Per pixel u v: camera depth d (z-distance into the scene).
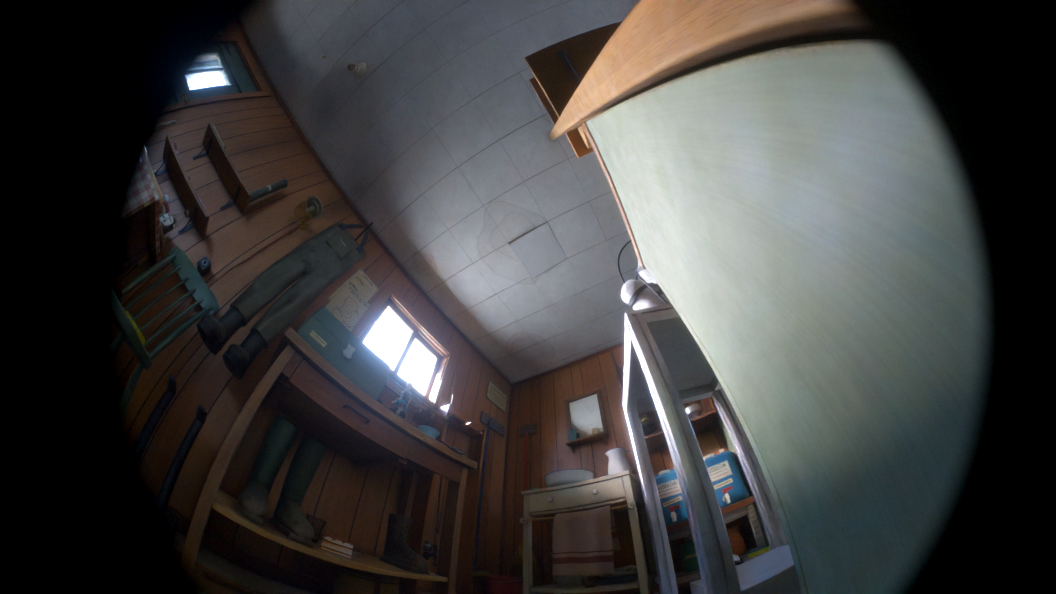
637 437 0.760
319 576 0.459
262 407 0.613
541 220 1.670
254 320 0.674
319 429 0.705
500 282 1.976
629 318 0.604
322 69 0.721
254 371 0.624
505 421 2.383
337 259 1.065
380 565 0.538
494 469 1.917
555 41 0.900
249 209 0.664
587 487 1.254
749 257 0.114
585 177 1.483
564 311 2.180
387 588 0.570
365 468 0.980
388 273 1.668
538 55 0.450
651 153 0.175
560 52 0.443
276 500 0.498
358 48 0.713
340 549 0.456
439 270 1.875
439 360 1.994
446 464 0.974
